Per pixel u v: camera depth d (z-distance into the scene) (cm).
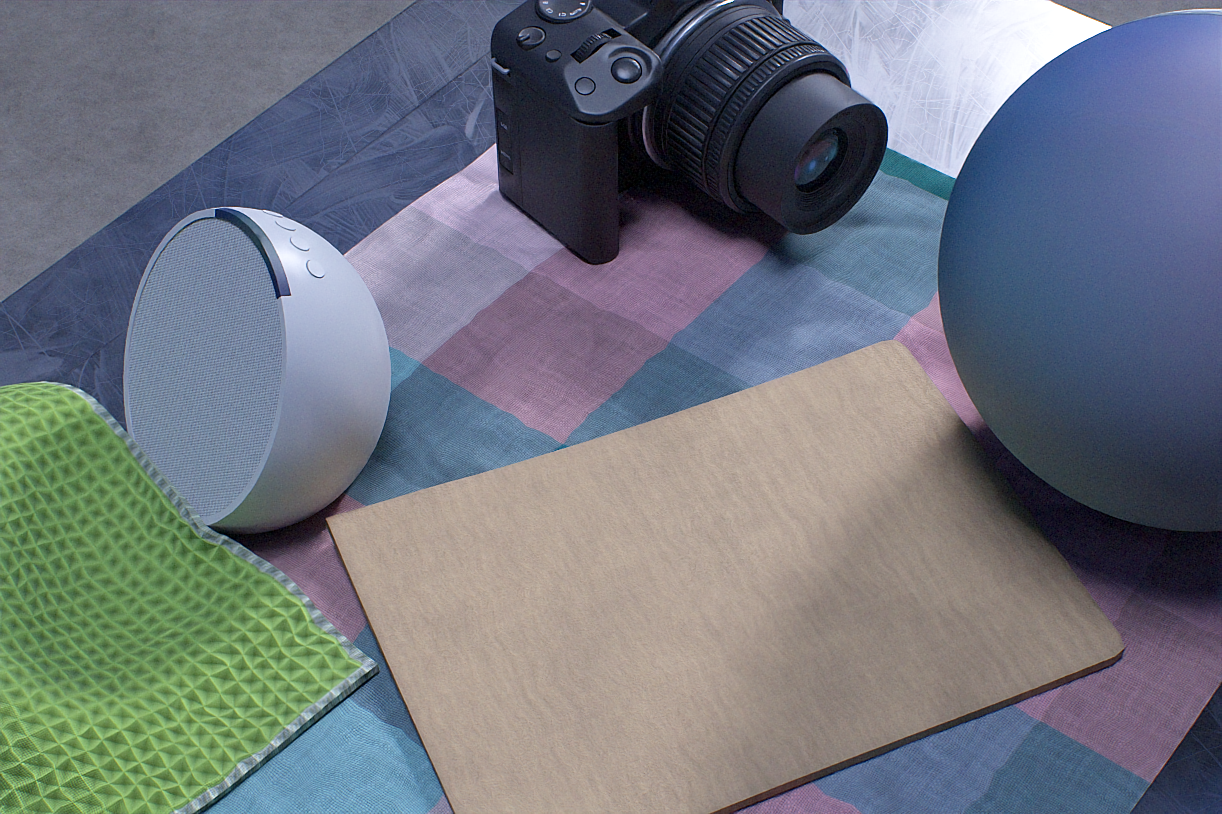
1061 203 61.4
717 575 68.7
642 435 72.9
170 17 231.6
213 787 63.6
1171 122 60.5
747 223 80.5
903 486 71.1
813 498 70.9
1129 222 60.1
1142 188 60.1
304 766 64.5
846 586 68.4
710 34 77.0
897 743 64.5
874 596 68.1
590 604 67.9
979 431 73.1
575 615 67.7
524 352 76.2
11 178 214.0
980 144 66.0
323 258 67.8
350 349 67.2
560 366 75.7
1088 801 63.5
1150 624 67.8
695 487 71.3
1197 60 61.6
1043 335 62.0
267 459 66.4
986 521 70.0
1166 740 64.9
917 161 83.0
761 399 74.0
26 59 226.9
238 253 67.6
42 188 212.9
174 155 216.1
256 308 66.9
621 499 70.9
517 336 76.7
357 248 79.9
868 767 64.3
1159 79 61.5
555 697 65.6
